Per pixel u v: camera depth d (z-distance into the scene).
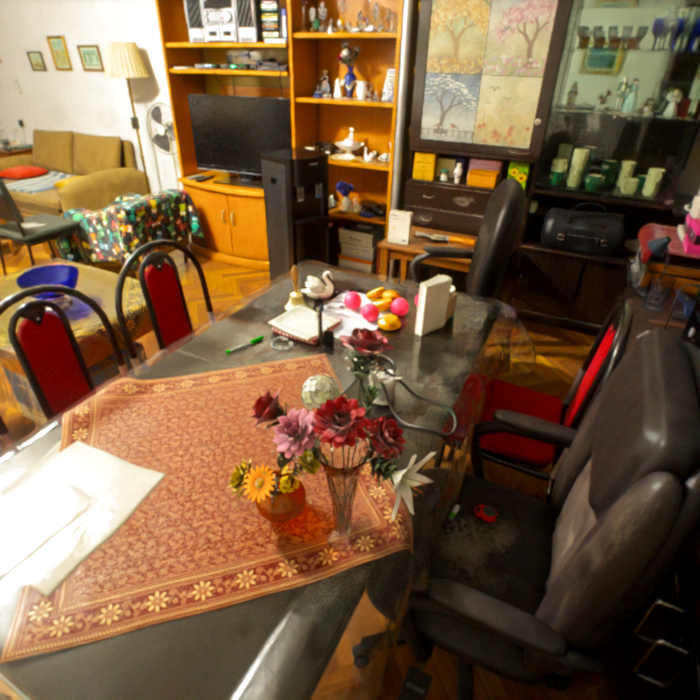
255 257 3.928
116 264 4.005
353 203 3.597
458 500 1.320
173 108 3.715
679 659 0.865
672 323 1.733
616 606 0.734
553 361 2.825
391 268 3.483
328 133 3.644
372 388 0.802
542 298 3.096
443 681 1.359
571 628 0.790
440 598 0.868
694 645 0.755
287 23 3.092
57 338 1.419
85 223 3.496
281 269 3.376
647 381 0.785
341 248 3.746
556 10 2.385
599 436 0.905
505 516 1.274
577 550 0.803
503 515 1.277
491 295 1.985
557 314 3.099
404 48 2.751
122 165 4.724
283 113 3.427
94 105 4.655
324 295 1.758
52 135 4.810
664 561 0.671
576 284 2.956
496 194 2.097
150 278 1.681
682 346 0.873
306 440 0.655
